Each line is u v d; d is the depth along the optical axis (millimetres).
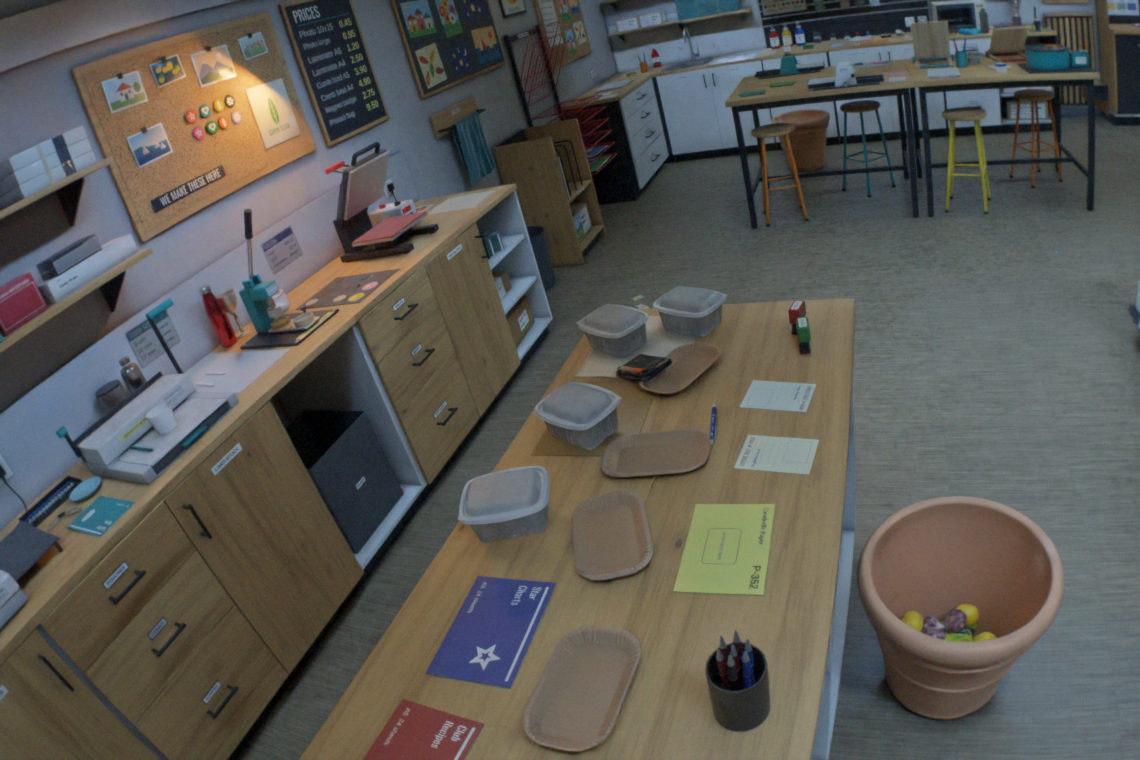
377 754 894
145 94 2274
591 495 1292
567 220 4708
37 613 1367
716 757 778
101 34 2063
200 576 1835
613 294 4280
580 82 6023
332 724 959
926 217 4117
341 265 3136
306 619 2205
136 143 2258
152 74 2296
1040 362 2581
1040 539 1387
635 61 6753
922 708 1494
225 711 1856
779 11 5939
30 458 1898
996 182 4346
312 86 3092
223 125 2625
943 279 3393
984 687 1365
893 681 1552
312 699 2112
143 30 2254
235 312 2627
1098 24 4712
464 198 3598
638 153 5744
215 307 2513
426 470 2859
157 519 1720
